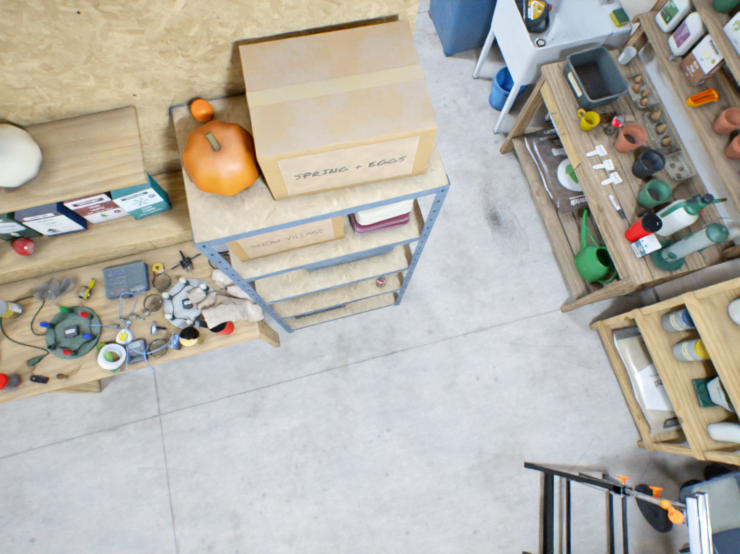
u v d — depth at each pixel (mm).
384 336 2959
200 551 2609
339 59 1149
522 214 3209
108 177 1269
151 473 2717
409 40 1168
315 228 1553
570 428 2821
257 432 2787
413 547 2630
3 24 1015
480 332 2975
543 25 2979
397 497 2699
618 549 2645
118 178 1269
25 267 1591
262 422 2803
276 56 1149
